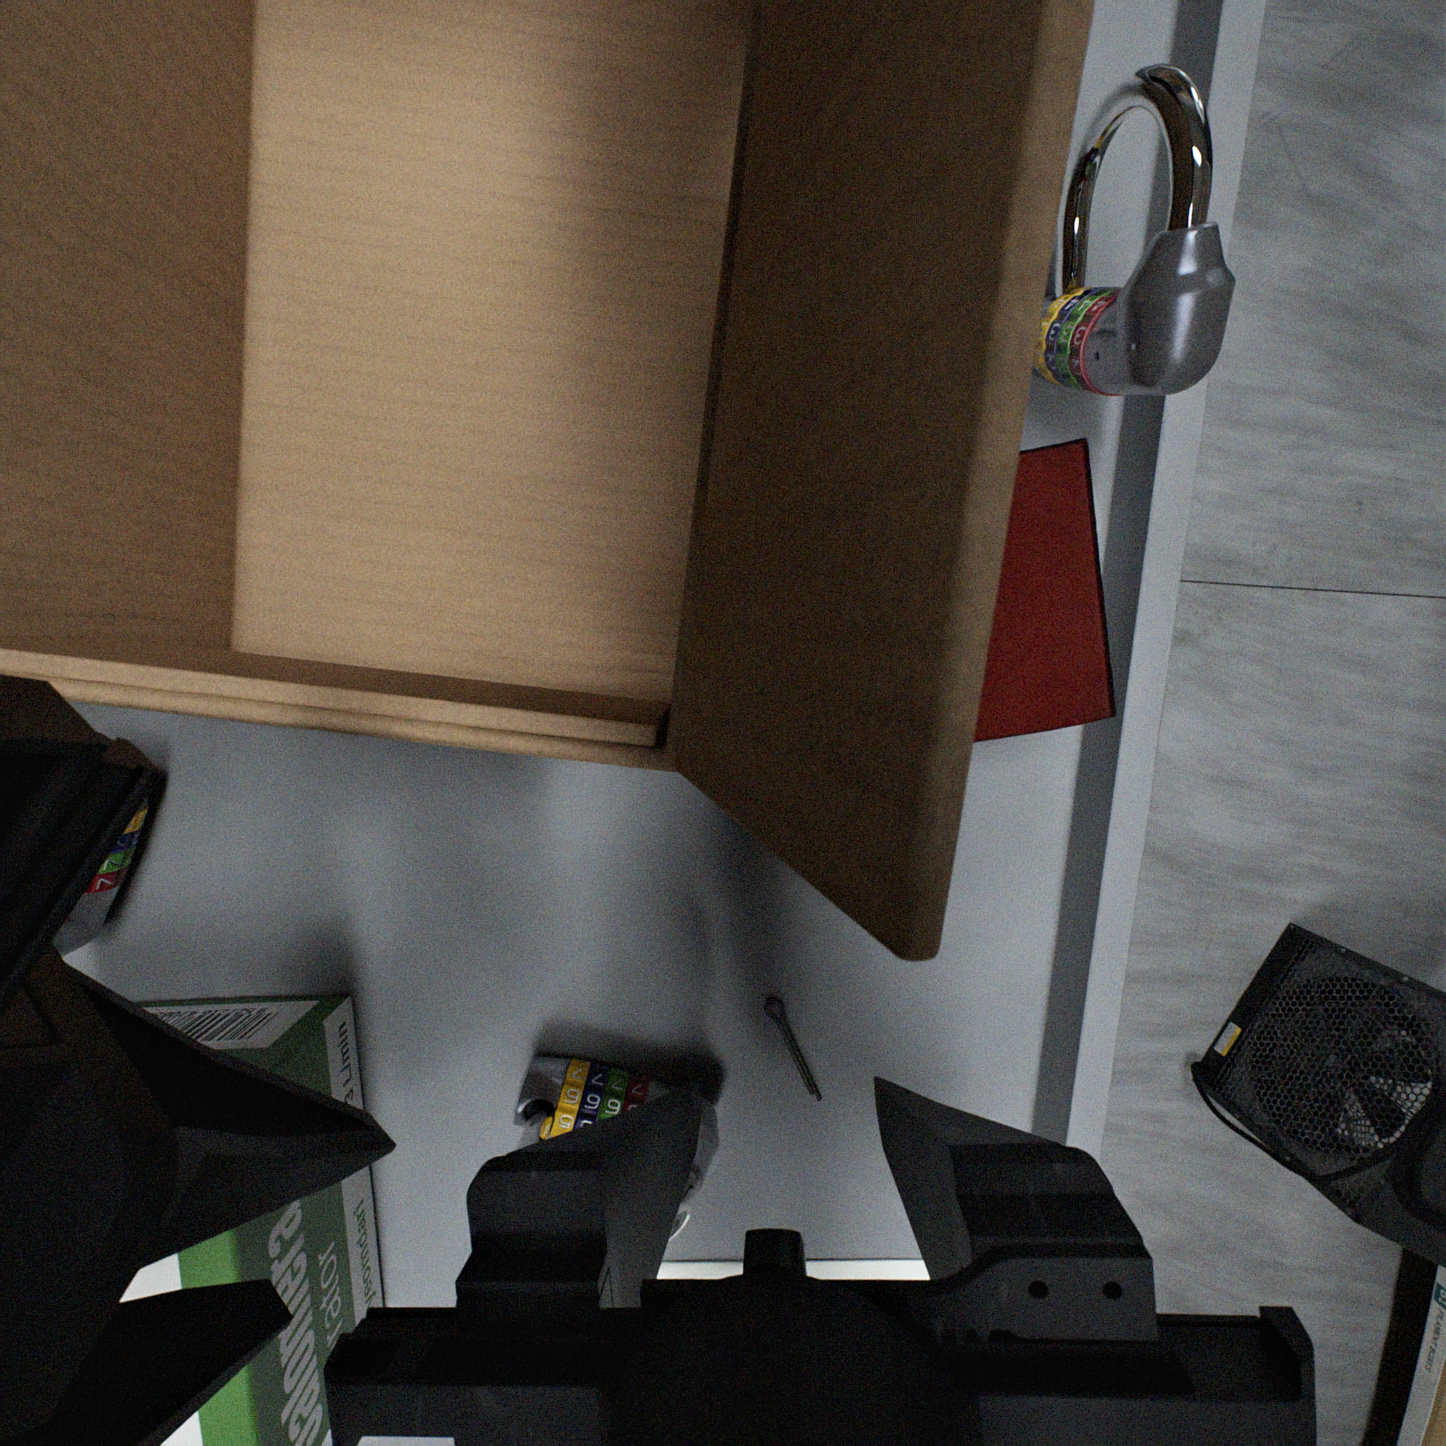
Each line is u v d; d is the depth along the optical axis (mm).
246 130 216
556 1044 257
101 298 175
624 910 251
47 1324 66
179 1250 97
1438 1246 869
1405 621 1083
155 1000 253
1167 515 213
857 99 77
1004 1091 261
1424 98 1000
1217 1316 129
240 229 218
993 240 52
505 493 231
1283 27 988
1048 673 192
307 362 225
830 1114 261
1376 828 1119
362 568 233
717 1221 265
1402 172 1011
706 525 123
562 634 236
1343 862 1125
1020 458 186
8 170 150
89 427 175
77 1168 70
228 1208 102
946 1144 143
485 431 228
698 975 254
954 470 54
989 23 55
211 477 217
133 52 176
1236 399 1043
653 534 233
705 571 121
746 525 102
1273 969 1119
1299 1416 114
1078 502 187
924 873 55
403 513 231
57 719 73
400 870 249
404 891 249
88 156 167
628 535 233
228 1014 240
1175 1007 1149
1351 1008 1014
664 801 247
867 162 73
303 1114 134
